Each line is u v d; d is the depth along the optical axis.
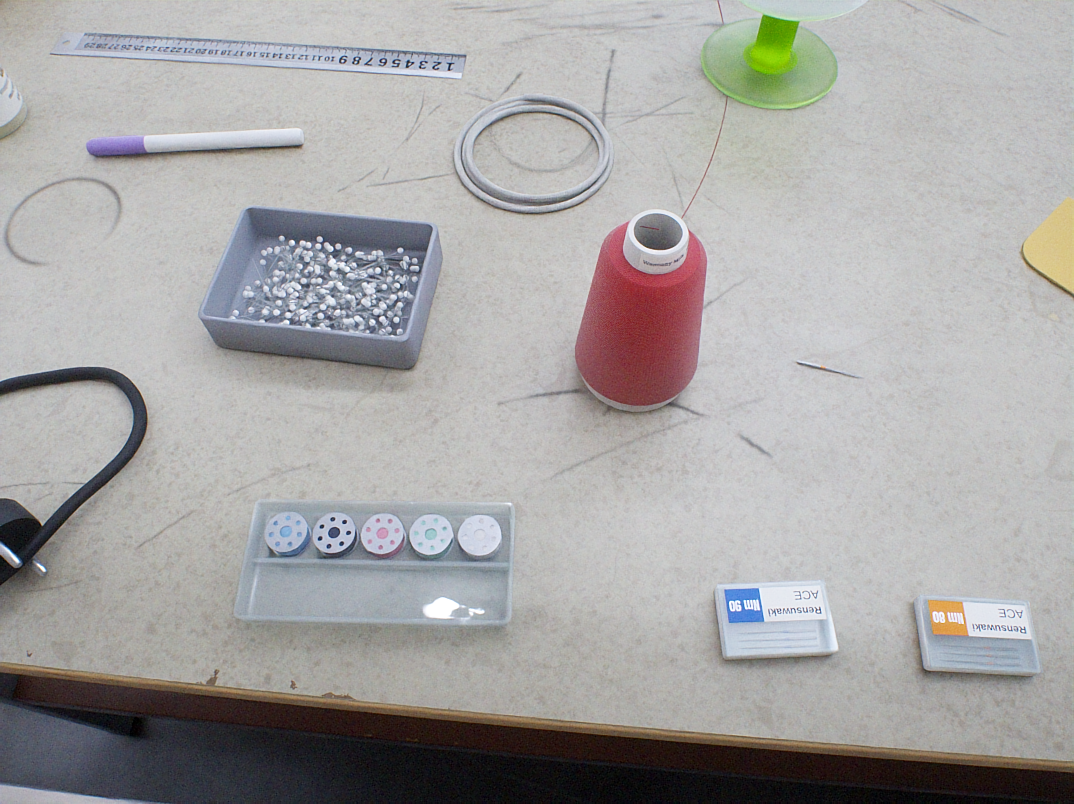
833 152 0.528
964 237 0.491
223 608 0.384
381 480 0.416
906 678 0.364
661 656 0.370
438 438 0.428
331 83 0.568
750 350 0.452
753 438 0.425
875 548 0.394
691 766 0.803
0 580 0.376
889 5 0.605
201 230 0.502
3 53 0.593
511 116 0.548
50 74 0.579
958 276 0.476
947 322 0.460
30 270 0.488
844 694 0.361
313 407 0.438
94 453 0.426
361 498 0.411
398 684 0.366
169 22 0.606
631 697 0.362
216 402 0.440
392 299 0.457
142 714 0.843
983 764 0.358
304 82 0.569
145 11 0.614
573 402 0.437
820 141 0.533
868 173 0.518
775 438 0.425
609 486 0.413
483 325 0.463
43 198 0.518
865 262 0.482
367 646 0.374
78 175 0.528
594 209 0.505
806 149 0.529
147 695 0.843
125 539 0.402
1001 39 0.585
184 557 0.397
